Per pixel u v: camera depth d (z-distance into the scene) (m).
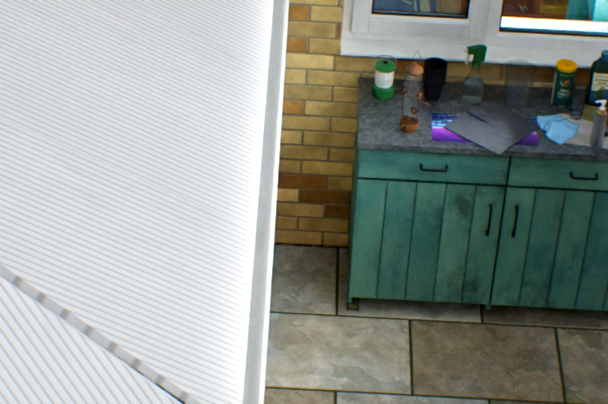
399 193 7.042
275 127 4.664
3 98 4.135
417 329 7.359
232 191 4.312
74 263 3.826
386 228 7.147
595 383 7.142
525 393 7.075
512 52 7.187
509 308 7.493
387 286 7.325
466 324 7.398
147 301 3.852
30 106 4.163
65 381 3.602
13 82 4.200
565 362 7.236
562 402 7.049
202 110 4.509
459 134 6.939
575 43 7.189
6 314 3.638
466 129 6.968
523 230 7.133
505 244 7.178
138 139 4.279
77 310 3.720
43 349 3.624
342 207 7.652
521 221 7.107
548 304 7.357
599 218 7.086
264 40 4.919
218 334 3.888
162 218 4.096
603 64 7.042
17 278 3.712
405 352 7.240
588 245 7.168
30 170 3.987
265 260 4.226
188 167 4.295
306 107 7.353
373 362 7.182
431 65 7.111
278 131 4.606
